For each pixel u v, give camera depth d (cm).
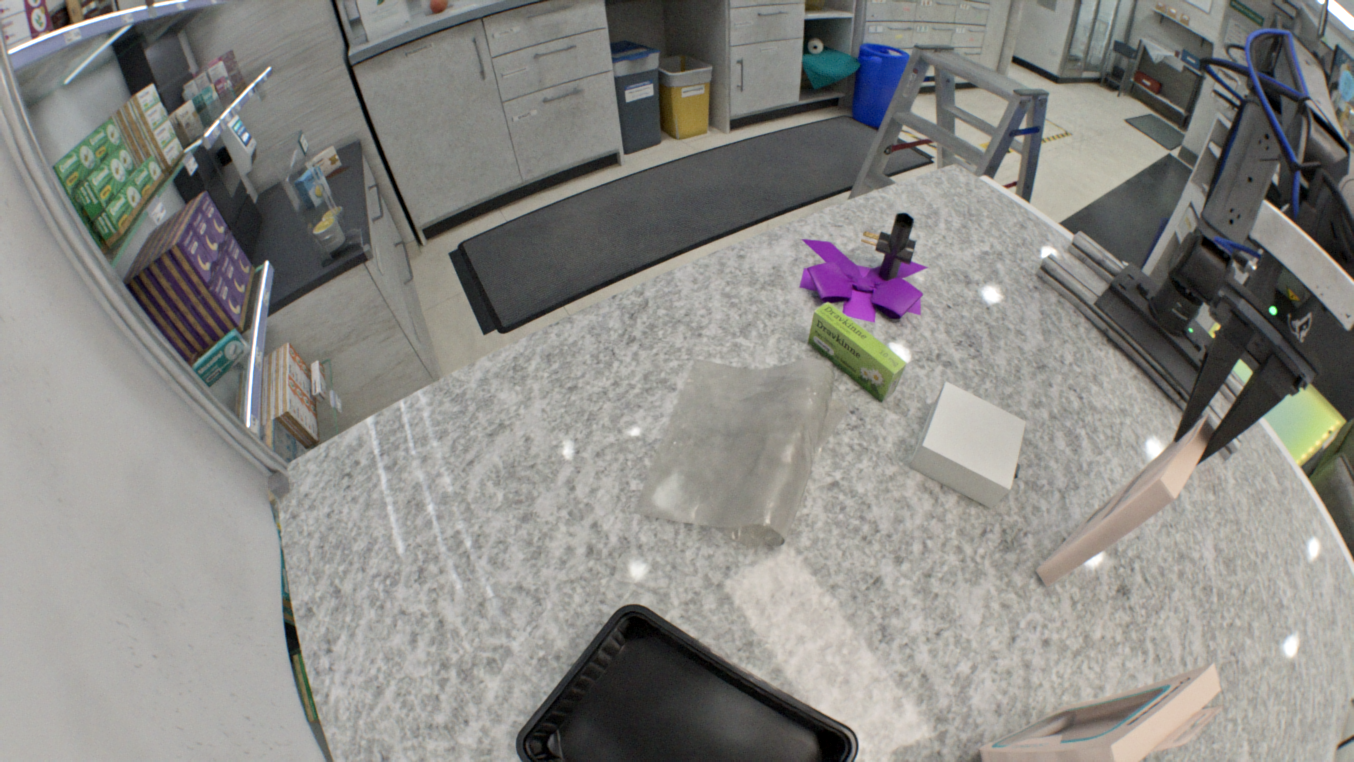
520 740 26.3
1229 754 17.7
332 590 36.6
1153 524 34.8
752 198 201.4
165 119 45.1
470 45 148.1
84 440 17.0
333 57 119.6
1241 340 17.8
